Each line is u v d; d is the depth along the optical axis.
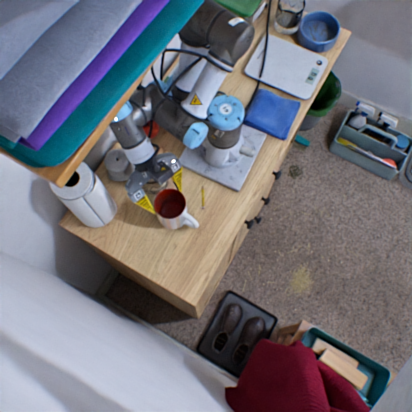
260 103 1.236
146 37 0.566
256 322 1.820
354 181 2.085
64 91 0.461
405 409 0.205
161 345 1.161
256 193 1.163
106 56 0.487
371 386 1.349
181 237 1.123
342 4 1.727
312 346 1.365
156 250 1.112
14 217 0.973
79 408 0.216
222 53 0.826
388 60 1.847
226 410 0.594
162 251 1.111
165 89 0.949
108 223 1.138
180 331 1.856
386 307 1.882
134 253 1.110
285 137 1.208
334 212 2.033
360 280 1.923
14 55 0.409
